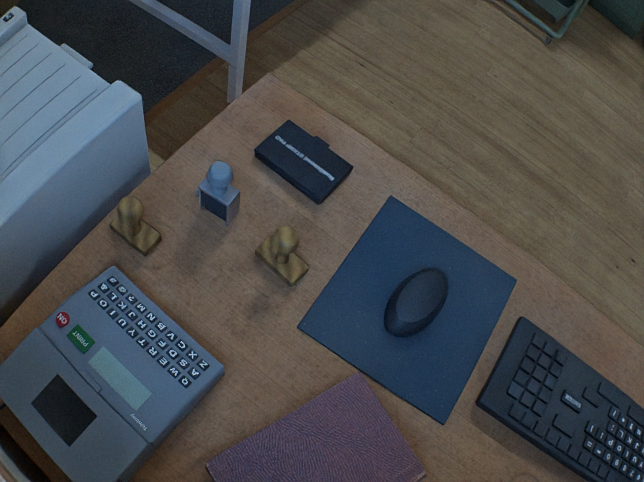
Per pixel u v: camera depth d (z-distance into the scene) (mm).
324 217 710
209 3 1920
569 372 649
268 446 542
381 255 695
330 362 625
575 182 1821
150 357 547
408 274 689
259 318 635
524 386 627
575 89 2064
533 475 597
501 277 710
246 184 713
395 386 622
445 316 672
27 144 642
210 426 570
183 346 567
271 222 694
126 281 594
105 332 544
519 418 602
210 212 686
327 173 721
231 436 569
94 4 1846
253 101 777
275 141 731
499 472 594
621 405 639
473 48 2045
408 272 691
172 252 653
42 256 678
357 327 647
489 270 712
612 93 2116
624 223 1784
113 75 1697
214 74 1760
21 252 628
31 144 642
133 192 680
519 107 1937
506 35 2132
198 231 671
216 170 608
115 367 529
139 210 596
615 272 1679
